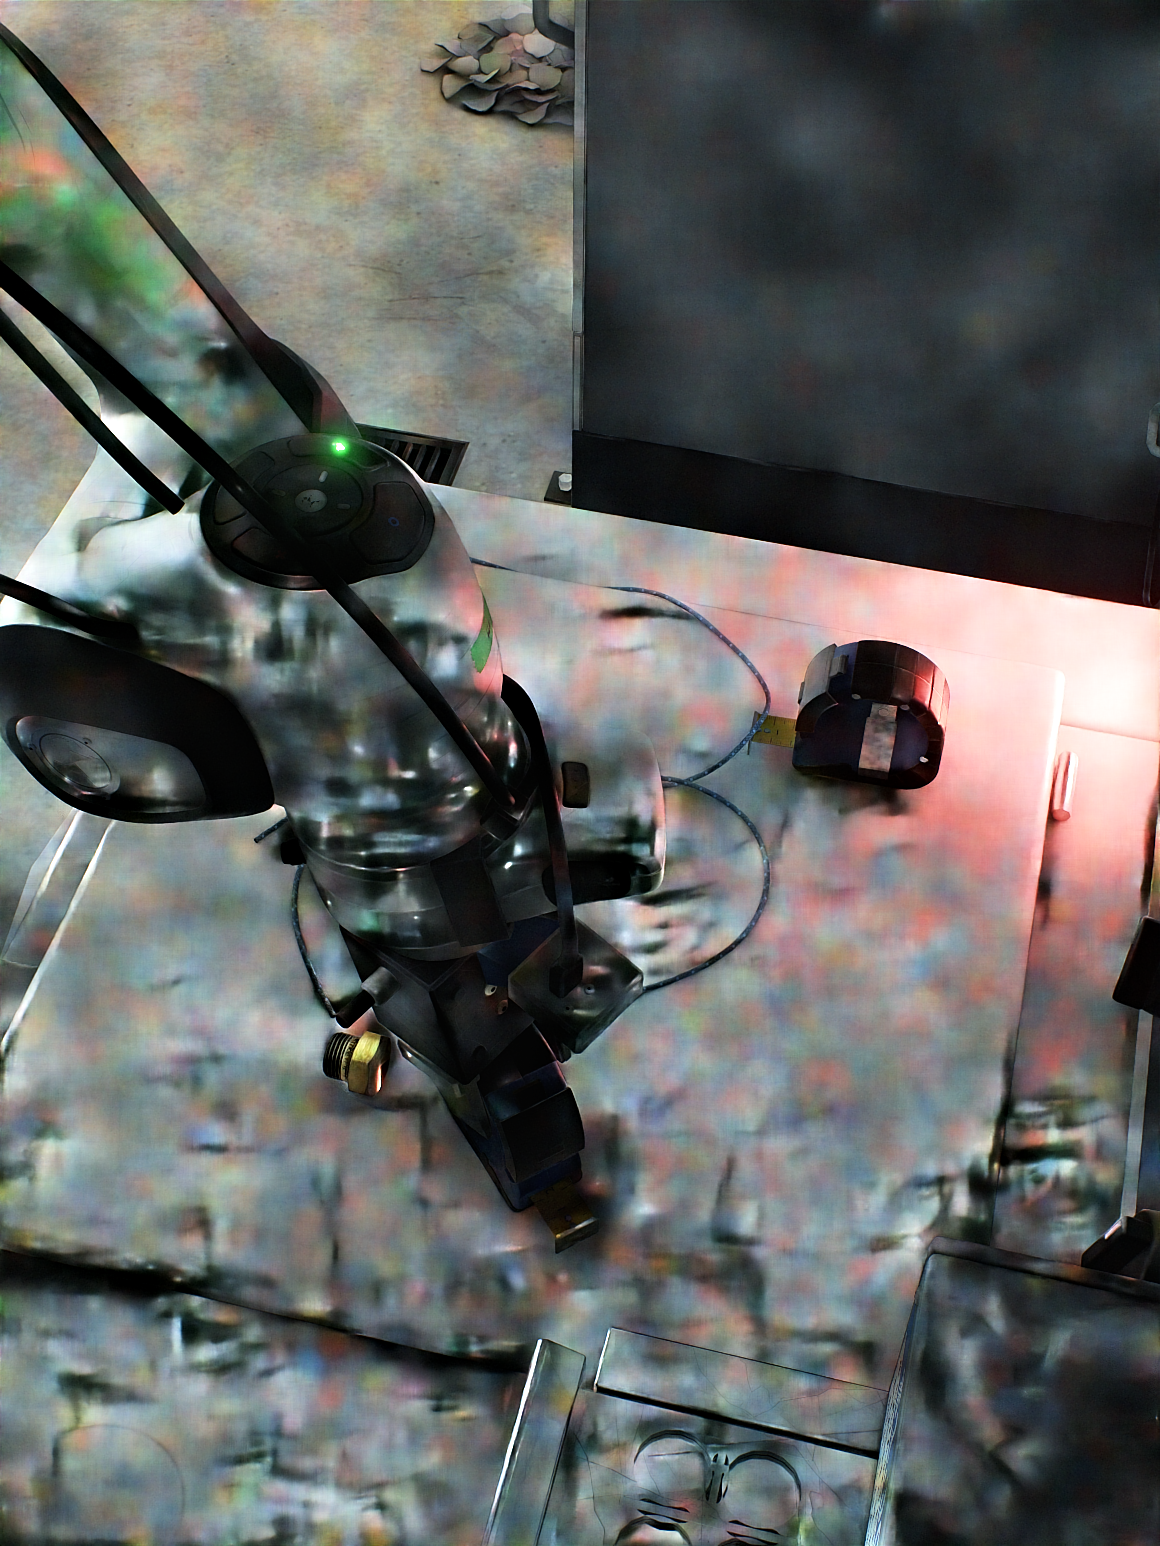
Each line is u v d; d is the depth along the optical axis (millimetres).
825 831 1044
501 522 1210
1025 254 2081
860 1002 980
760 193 2102
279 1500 849
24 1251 906
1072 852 1060
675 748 1078
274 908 1012
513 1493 654
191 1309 901
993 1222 929
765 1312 881
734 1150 930
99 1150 928
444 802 712
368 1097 946
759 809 1052
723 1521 674
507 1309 881
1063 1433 588
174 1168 923
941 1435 587
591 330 2283
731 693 1102
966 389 2221
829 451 2329
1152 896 1040
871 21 1936
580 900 756
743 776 1066
